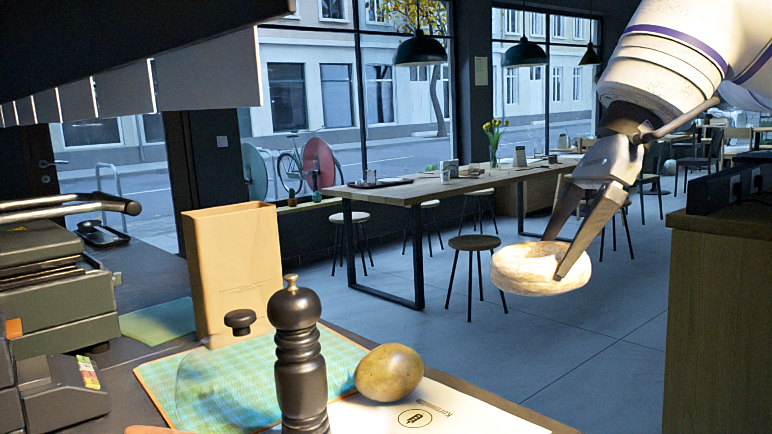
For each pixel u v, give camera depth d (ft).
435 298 12.187
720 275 5.026
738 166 6.006
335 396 2.367
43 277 2.745
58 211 2.963
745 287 4.888
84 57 1.000
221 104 0.641
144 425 2.239
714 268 5.055
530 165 14.971
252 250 2.972
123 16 0.806
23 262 2.667
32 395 2.136
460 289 12.693
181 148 13.019
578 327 10.224
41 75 1.308
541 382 8.299
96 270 2.901
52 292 2.743
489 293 12.319
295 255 15.317
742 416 5.088
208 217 2.804
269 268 3.048
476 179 12.749
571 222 18.982
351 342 2.912
